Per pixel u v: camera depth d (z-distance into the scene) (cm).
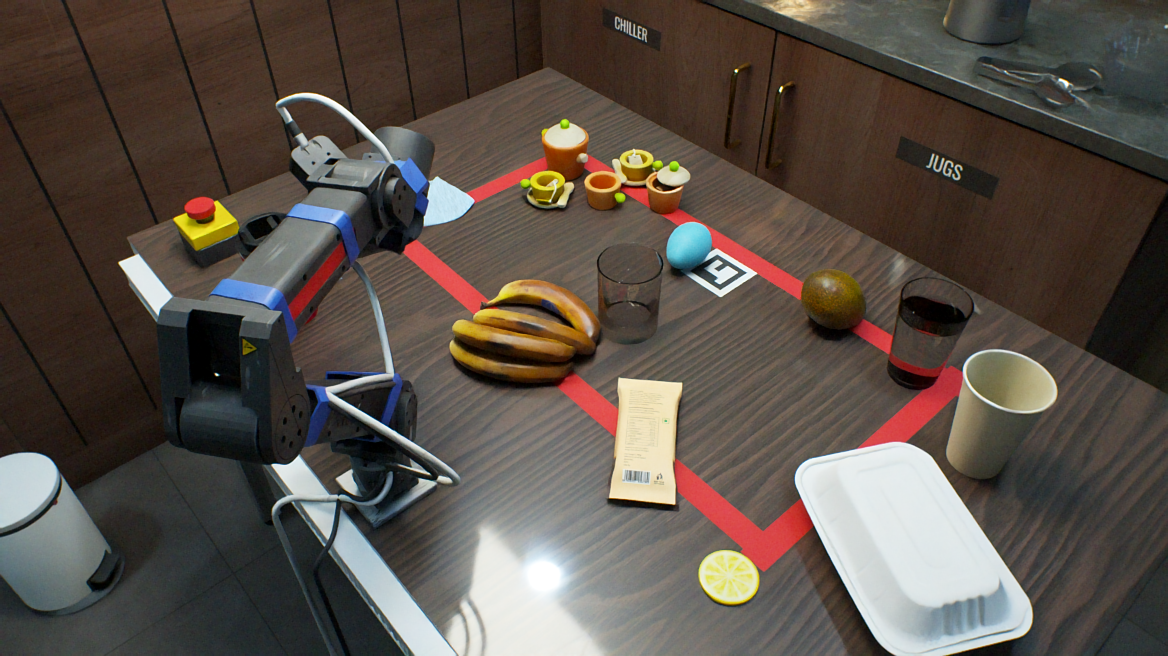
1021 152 126.0
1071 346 110.2
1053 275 131.1
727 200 135.5
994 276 138.9
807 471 91.3
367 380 76.4
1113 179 117.9
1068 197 123.8
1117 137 115.0
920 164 139.7
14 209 149.6
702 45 163.9
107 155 155.5
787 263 123.7
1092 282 126.9
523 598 85.5
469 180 141.1
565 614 84.2
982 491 93.9
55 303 162.8
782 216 132.1
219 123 166.6
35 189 150.2
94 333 171.1
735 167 142.5
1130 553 88.0
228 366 62.5
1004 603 78.2
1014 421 86.9
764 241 127.6
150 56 151.9
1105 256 123.7
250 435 60.5
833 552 83.9
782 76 152.8
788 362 109.0
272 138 175.7
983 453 91.8
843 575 82.1
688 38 165.8
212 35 157.3
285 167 181.1
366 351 111.9
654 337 112.8
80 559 162.2
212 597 166.9
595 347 110.1
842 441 99.4
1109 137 115.3
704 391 105.6
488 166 144.2
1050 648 80.7
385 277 123.0
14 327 159.8
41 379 168.5
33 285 158.3
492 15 197.3
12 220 150.3
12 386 165.3
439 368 109.4
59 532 155.9
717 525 91.4
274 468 98.5
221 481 187.4
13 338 160.8
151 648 159.4
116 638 161.0
